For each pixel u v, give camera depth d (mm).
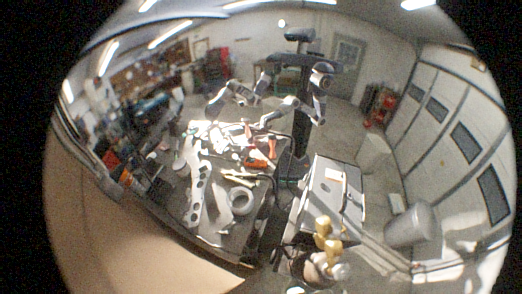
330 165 690
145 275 87
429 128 1066
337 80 2919
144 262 113
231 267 510
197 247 606
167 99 2066
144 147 1991
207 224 487
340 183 628
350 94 3117
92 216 61
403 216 1005
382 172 1814
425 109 1086
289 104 641
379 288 899
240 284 317
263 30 2106
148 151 1201
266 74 752
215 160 677
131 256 96
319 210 547
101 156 984
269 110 1890
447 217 652
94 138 1261
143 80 2378
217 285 215
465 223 362
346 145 2103
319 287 373
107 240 68
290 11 1486
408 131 1622
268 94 3216
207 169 637
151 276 96
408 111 1566
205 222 490
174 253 266
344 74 2690
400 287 840
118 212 186
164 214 486
